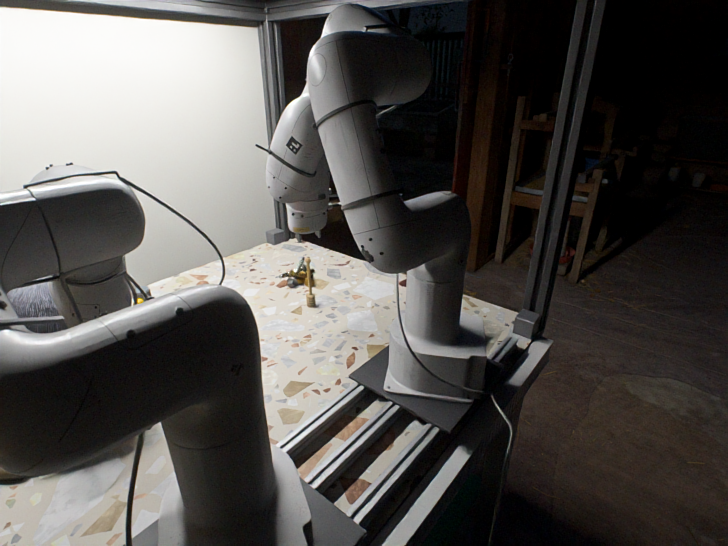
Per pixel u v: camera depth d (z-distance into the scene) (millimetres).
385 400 634
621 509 1242
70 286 471
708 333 2084
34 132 744
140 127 878
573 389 1720
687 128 4174
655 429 1522
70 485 502
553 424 1549
